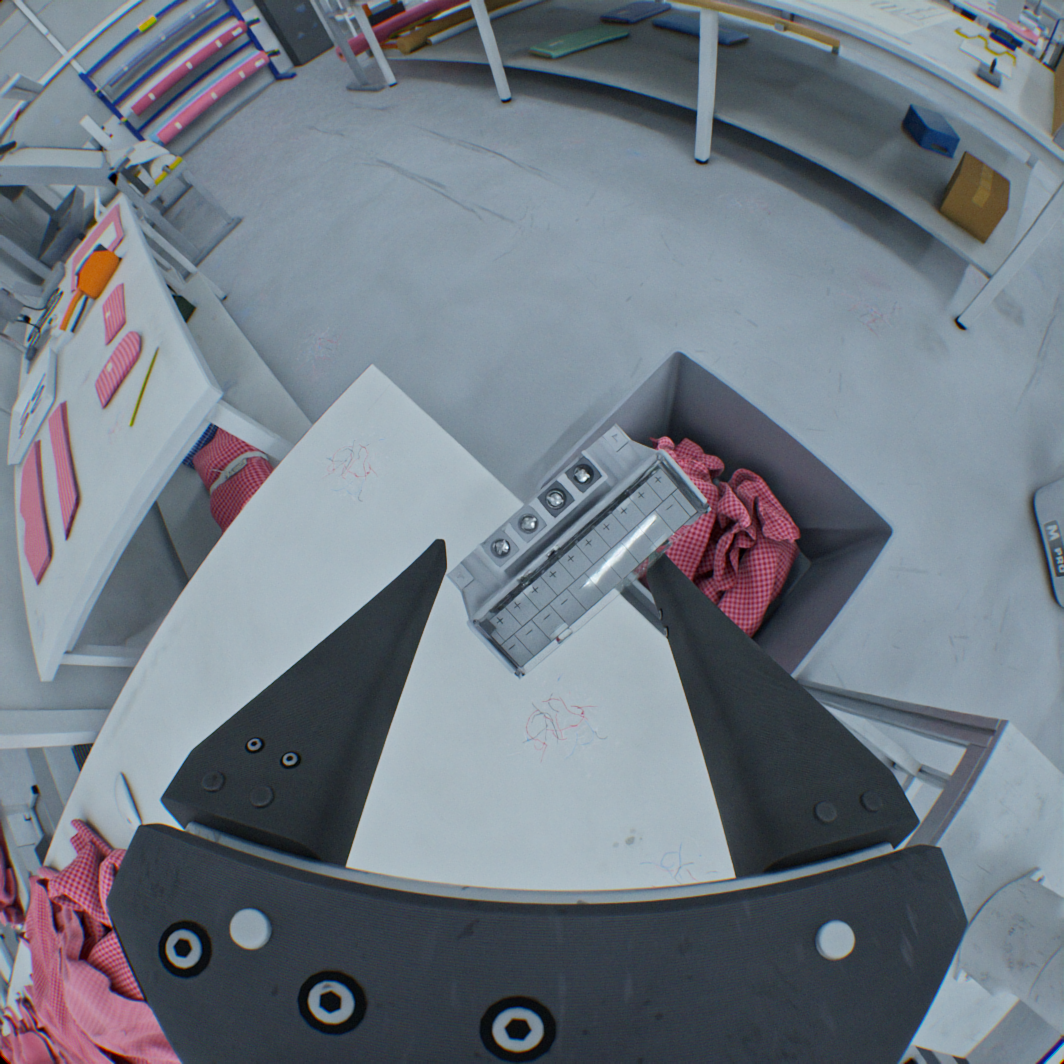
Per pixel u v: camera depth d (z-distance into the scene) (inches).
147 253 31.79
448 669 19.44
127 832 20.76
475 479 21.30
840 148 45.59
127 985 13.44
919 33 21.76
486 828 17.41
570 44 62.05
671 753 16.84
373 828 18.24
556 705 18.22
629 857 16.01
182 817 2.23
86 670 28.50
